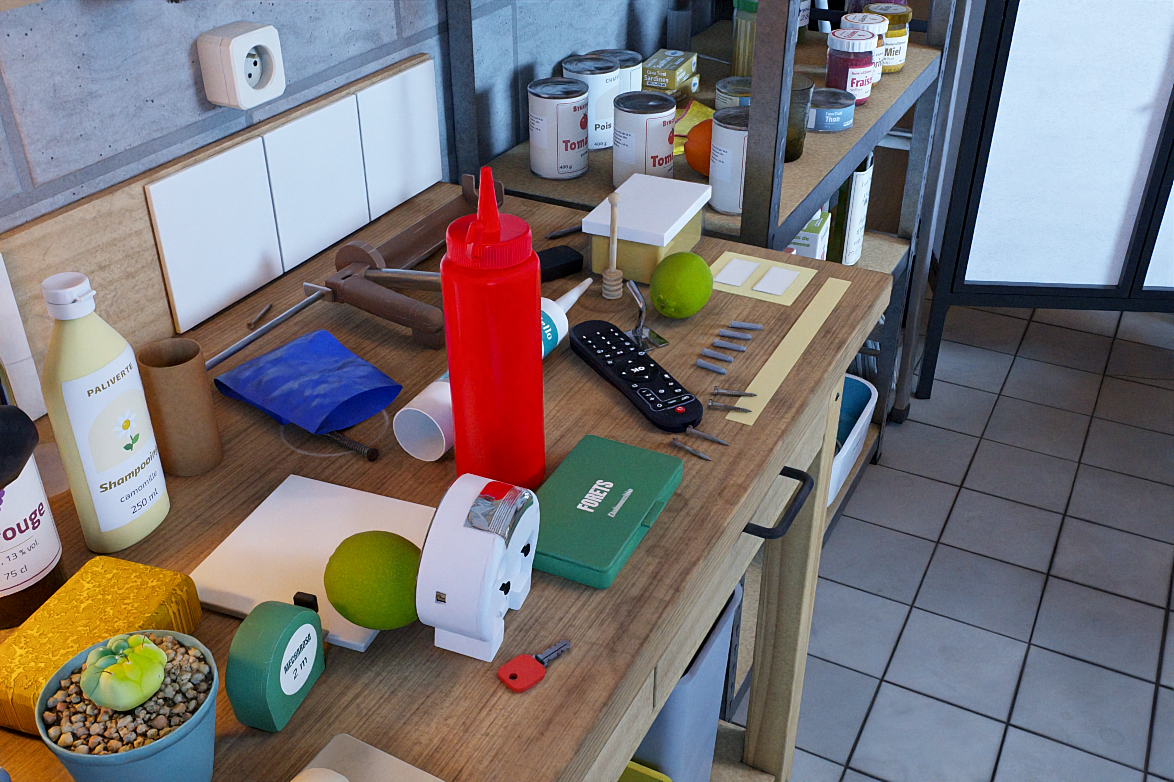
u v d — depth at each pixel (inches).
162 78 40.64
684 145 58.24
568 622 30.39
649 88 67.96
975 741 71.46
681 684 49.26
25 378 37.49
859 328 44.22
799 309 45.22
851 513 90.52
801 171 59.70
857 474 89.88
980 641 78.73
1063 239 96.30
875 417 95.37
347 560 28.75
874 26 68.91
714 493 35.14
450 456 36.76
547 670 28.94
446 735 27.19
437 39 54.77
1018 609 81.41
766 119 49.57
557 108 56.65
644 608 30.84
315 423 36.86
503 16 59.46
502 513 27.88
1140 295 97.57
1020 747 71.10
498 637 29.28
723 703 68.07
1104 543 87.57
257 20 44.02
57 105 37.15
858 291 46.52
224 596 30.83
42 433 37.83
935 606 81.62
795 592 54.76
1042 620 80.49
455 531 27.70
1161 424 101.27
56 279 29.71
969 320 117.26
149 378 34.07
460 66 55.42
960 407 103.51
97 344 30.31
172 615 28.68
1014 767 69.82
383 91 50.45
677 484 35.13
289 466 36.29
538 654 29.40
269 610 27.01
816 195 58.39
